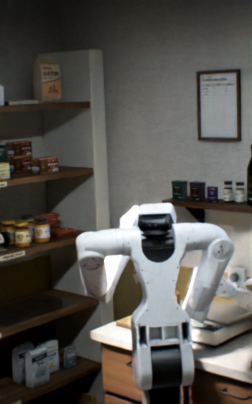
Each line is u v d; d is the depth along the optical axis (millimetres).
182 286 3694
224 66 3339
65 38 4000
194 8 3403
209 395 2895
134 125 3757
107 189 3822
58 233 3645
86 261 2514
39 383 3627
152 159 3707
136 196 3817
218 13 3319
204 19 3375
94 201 3775
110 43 3786
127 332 3231
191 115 3504
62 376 3745
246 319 3134
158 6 3541
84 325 3964
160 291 2518
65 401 4165
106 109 3873
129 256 2559
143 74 3667
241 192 3229
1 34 3716
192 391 2952
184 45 3472
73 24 3944
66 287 4019
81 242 2534
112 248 2493
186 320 2535
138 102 3716
